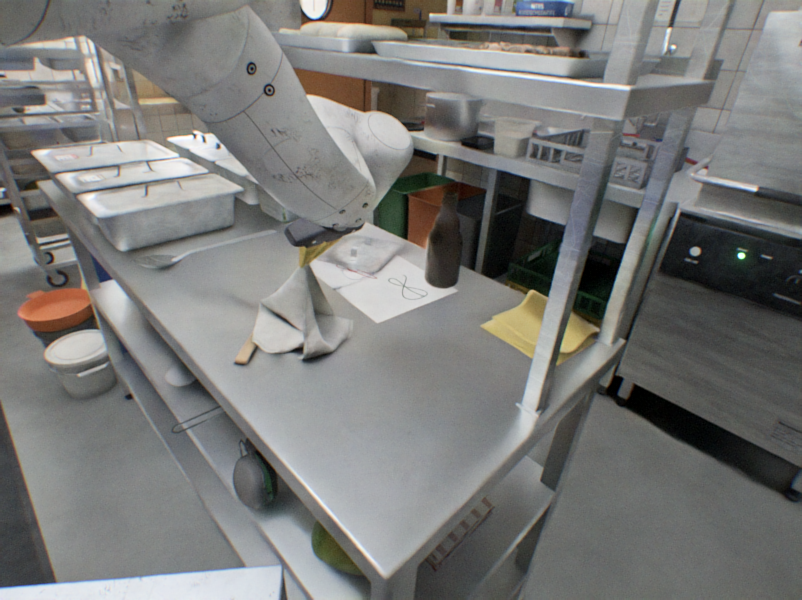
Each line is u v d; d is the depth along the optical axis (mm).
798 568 1381
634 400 1998
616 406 1958
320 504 504
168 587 465
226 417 1102
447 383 688
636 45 411
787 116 1283
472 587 792
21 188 2516
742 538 1456
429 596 776
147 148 1426
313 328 703
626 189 1624
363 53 722
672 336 1672
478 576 809
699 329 1597
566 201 1949
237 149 352
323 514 505
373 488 523
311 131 353
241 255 1028
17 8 132
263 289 902
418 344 770
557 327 568
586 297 2144
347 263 1011
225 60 291
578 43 2269
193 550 1328
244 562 1115
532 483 985
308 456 557
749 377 1532
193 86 296
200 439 1039
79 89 2279
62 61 2214
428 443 585
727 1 543
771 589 1322
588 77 497
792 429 1490
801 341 1397
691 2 1901
